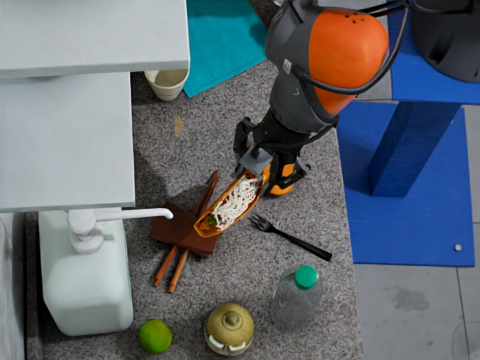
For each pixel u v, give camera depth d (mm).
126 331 1588
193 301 1611
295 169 1485
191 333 1589
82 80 1188
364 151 2696
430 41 1837
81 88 1183
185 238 1618
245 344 1542
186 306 1608
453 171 2677
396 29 1896
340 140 2708
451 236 2600
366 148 2700
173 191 1689
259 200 1685
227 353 1563
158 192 1688
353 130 2721
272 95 1396
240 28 1816
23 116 1167
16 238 1505
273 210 1678
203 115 1748
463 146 2709
